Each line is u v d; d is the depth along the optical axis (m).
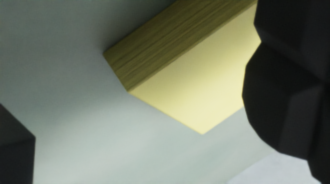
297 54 0.089
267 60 0.093
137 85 0.194
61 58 0.186
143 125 0.263
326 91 0.088
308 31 0.087
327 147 0.087
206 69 0.212
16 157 0.057
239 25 0.197
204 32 0.192
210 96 0.234
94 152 0.259
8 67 0.175
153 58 0.193
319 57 0.087
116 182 0.304
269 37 0.091
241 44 0.210
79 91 0.209
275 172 0.469
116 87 0.221
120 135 0.259
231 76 0.229
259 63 0.093
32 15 0.162
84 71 0.200
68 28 0.175
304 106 0.090
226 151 0.364
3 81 0.179
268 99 0.092
